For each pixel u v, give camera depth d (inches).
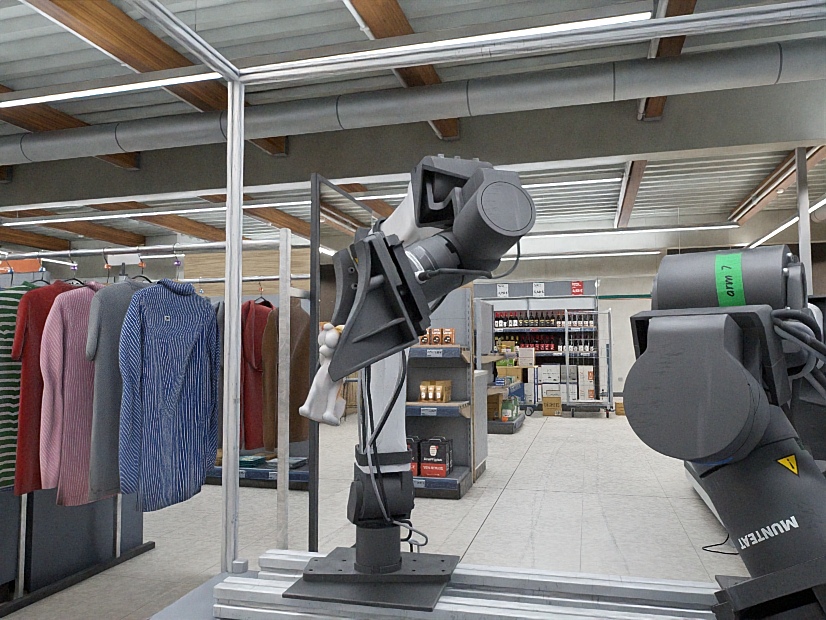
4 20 208.88
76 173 337.55
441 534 146.43
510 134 275.44
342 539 93.24
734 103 251.81
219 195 397.37
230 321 40.84
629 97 202.31
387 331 21.50
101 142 251.72
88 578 118.97
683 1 171.40
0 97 189.48
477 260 23.31
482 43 37.80
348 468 96.16
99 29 187.25
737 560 127.51
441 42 153.47
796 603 13.12
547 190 427.20
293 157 303.23
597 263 586.20
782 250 13.77
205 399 89.72
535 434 319.38
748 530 12.73
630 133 261.86
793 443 13.02
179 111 279.20
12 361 85.76
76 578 116.24
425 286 22.21
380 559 33.15
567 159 268.17
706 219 493.11
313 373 85.67
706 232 492.51
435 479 181.16
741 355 12.63
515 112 275.46
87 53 230.12
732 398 11.08
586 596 33.50
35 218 362.22
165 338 80.91
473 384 204.50
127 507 135.02
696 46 221.39
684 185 415.53
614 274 581.51
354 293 22.84
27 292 82.06
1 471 83.90
